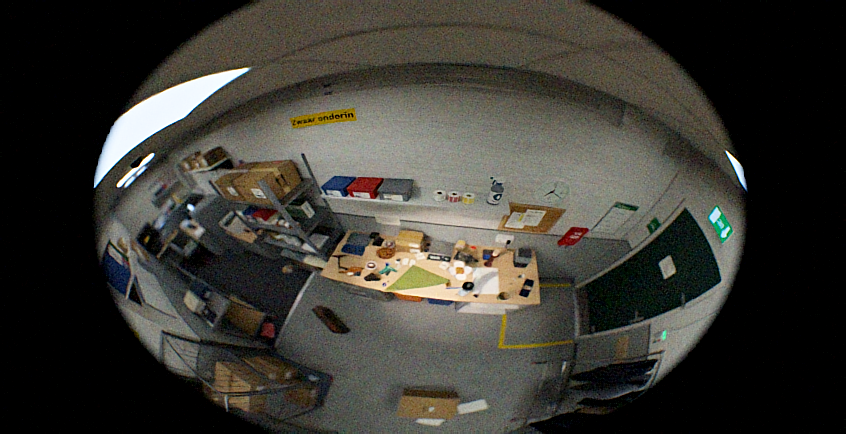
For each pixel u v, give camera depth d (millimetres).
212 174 1678
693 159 383
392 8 75
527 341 1536
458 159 1089
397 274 1558
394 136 1031
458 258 1593
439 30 169
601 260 1662
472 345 1597
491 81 659
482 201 1183
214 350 538
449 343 1643
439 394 978
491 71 611
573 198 1117
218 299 1160
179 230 2221
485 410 721
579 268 1890
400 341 1679
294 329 1677
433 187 1307
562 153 885
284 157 1287
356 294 2027
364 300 2129
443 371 1326
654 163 653
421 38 222
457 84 685
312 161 1285
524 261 1507
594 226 1271
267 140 1154
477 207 1137
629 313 874
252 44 77
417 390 1089
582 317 1565
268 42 94
